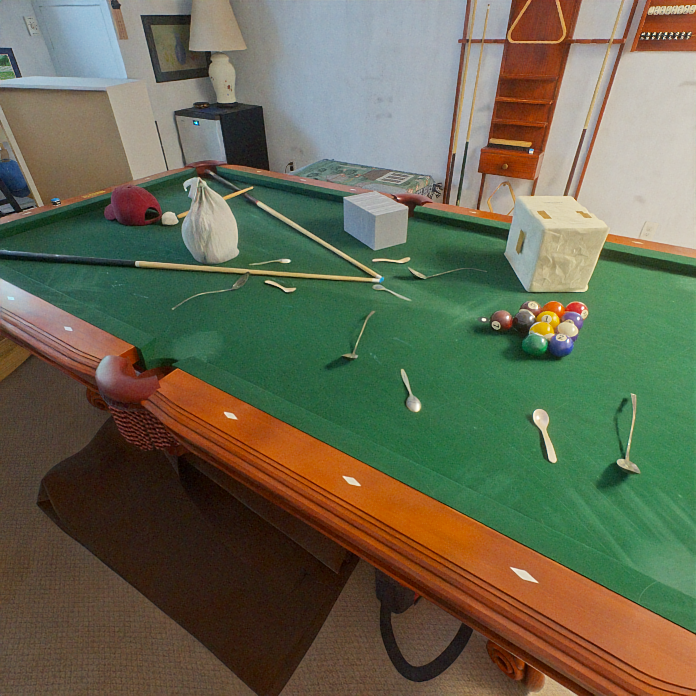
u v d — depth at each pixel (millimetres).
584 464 806
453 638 1265
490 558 627
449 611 677
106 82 2402
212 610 1327
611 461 811
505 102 2807
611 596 586
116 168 2546
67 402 2067
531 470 796
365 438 861
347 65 3253
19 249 1595
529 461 812
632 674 521
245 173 2197
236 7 3510
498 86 2776
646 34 2281
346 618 1310
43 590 1390
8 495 1668
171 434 976
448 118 3052
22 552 1490
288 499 735
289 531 1441
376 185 3083
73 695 1176
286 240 1635
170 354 1086
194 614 1320
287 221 1748
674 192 2582
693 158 2463
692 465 802
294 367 1039
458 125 2963
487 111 2899
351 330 1159
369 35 3065
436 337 1129
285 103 3700
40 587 1397
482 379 996
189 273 1432
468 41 2724
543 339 1026
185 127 3573
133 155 2498
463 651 1240
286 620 1299
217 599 1351
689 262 1354
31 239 1666
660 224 2696
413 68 3015
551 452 820
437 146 3188
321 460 768
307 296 1304
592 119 2619
